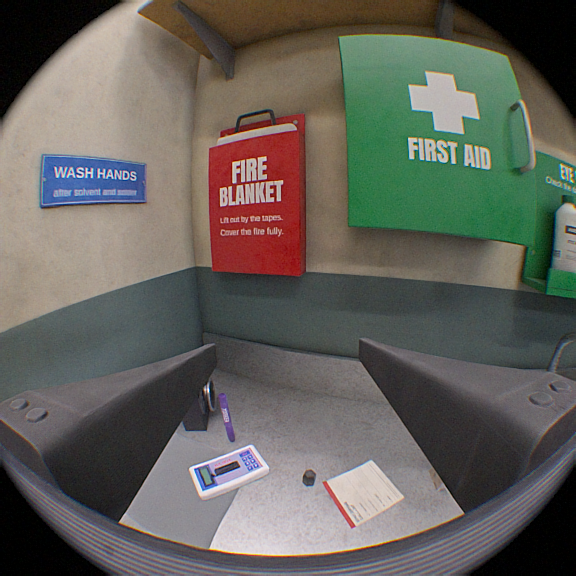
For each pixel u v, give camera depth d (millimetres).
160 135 420
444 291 422
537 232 292
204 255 602
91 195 300
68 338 288
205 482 293
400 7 199
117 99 282
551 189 248
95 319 345
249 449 376
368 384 516
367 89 254
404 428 427
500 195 231
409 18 226
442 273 415
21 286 201
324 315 531
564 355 314
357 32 303
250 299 588
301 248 462
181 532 207
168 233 512
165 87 379
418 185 277
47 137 184
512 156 203
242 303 600
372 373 86
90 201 301
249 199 457
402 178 282
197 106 487
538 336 347
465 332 423
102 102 254
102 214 336
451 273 407
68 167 240
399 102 246
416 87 226
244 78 426
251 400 549
